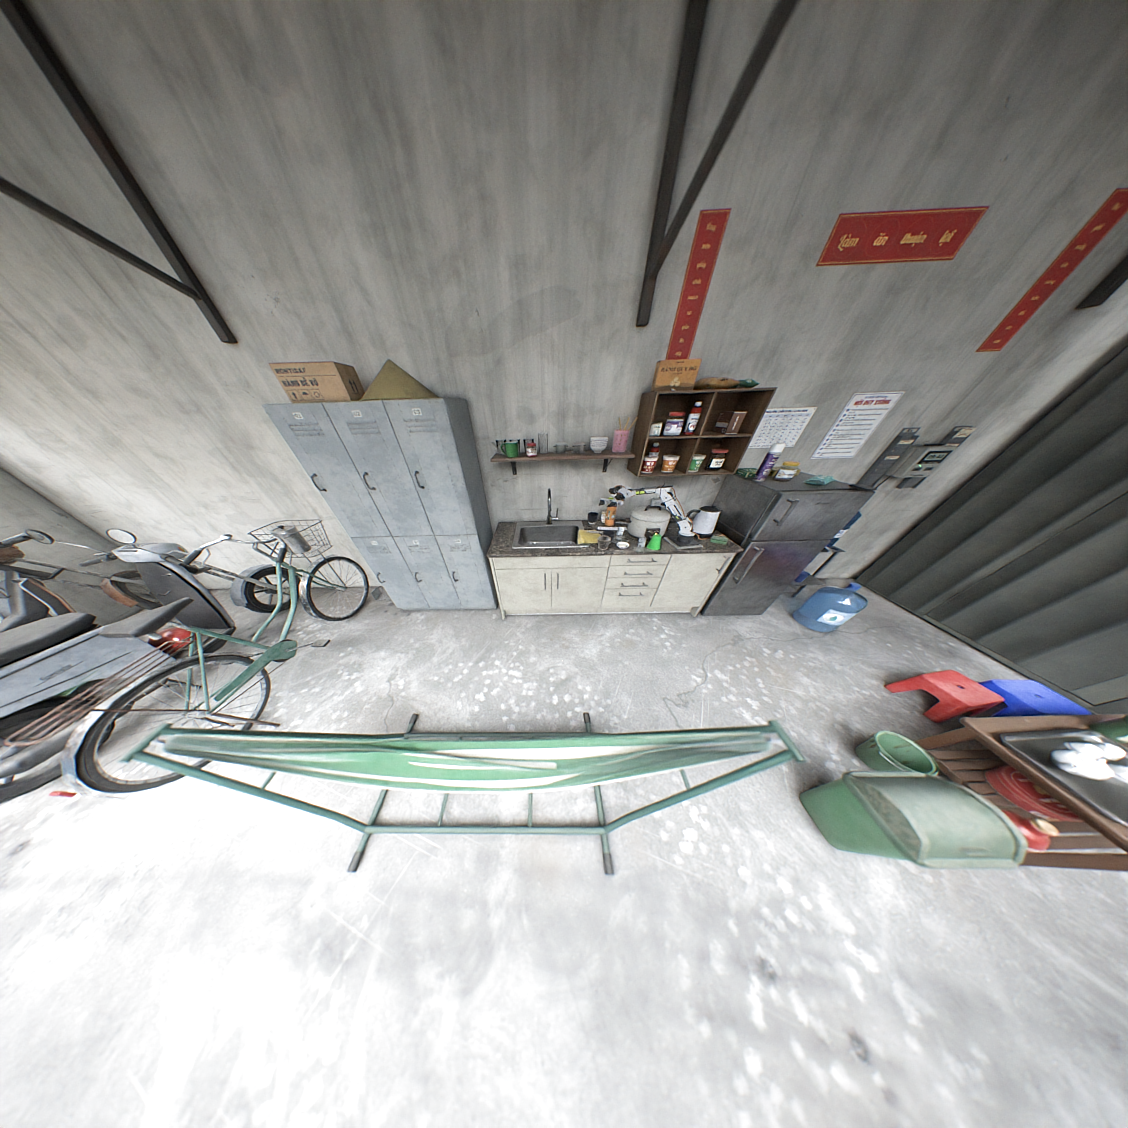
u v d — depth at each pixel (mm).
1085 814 846
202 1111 677
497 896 960
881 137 963
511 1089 688
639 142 972
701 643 1933
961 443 1669
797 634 1980
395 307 1276
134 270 1196
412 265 1182
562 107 926
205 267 1189
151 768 1345
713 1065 706
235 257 1168
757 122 944
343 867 1033
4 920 947
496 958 852
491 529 2166
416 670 1805
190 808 1203
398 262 1176
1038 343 1358
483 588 2088
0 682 1090
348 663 1872
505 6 814
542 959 848
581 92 907
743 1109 661
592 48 857
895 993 783
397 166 1008
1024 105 920
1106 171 1009
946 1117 647
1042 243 1131
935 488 1917
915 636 1931
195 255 1164
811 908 918
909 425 1628
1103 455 1382
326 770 944
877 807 865
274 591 2274
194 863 1054
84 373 1463
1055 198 1052
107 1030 770
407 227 1109
